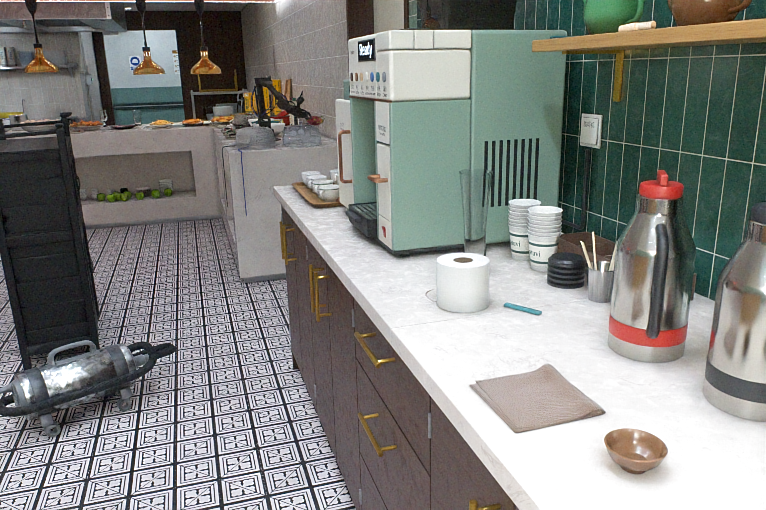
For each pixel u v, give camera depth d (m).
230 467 2.327
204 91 10.170
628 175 1.571
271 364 3.145
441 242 1.724
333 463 2.338
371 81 1.705
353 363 1.752
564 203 1.857
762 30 0.949
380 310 1.339
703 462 0.802
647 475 0.780
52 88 8.515
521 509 0.775
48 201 2.998
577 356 1.105
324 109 4.940
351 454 1.917
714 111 1.293
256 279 4.401
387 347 1.398
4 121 6.403
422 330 1.231
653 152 1.477
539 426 0.885
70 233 3.057
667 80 1.409
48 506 2.133
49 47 8.376
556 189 1.789
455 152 1.667
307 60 5.386
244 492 2.186
